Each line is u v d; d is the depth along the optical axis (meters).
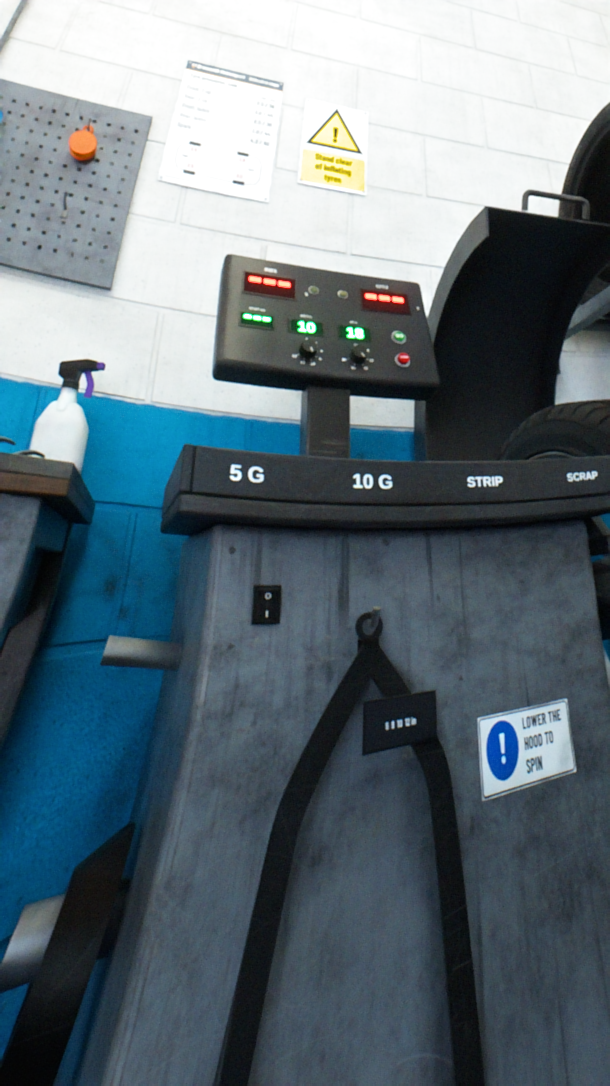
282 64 2.022
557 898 0.469
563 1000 0.447
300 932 0.412
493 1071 0.421
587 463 0.712
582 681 0.568
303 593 0.540
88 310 1.292
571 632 0.599
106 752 0.838
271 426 1.299
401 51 2.285
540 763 0.511
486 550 0.638
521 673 0.554
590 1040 0.445
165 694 0.648
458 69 2.344
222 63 1.924
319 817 0.440
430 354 1.204
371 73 2.155
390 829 0.451
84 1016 0.525
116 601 0.949
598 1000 0.455
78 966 0.468
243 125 1.807
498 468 0.670
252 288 1.179
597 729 0.544
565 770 0.515
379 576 0.579
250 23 2.078
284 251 1.610
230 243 1.561
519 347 1.562
